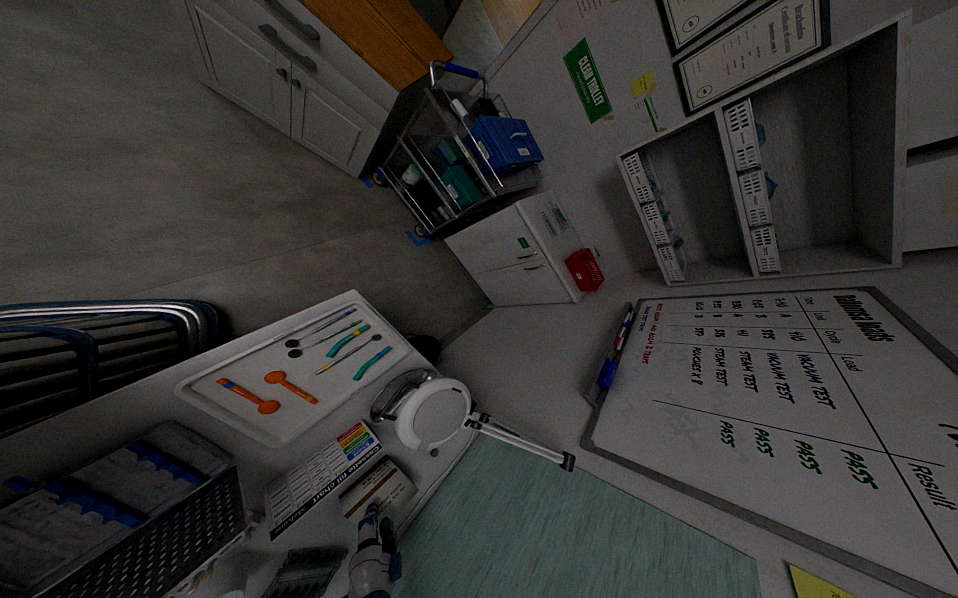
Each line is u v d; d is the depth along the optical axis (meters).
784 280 0.861
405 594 0.458
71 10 0.889
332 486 0.407
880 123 0.606
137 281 0.881
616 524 0.431
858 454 0.391
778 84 0.740
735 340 0.695
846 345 0.558
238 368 0.430
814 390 0.499
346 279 1.350
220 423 0.407
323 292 1.266
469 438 0.726
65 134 0.835
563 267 1.309
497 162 0.996
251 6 0.771
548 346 1.077
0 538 0.280
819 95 0.729
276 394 0.457
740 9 0.706
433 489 0.627
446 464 0.663
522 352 1.118
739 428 0.490
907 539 0.306
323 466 0.447
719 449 0.470
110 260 0.851
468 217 1.792
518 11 3.519
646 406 0.615
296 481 0.427
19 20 0.815
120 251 0.868
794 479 0.393
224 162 1.097
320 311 0.530
